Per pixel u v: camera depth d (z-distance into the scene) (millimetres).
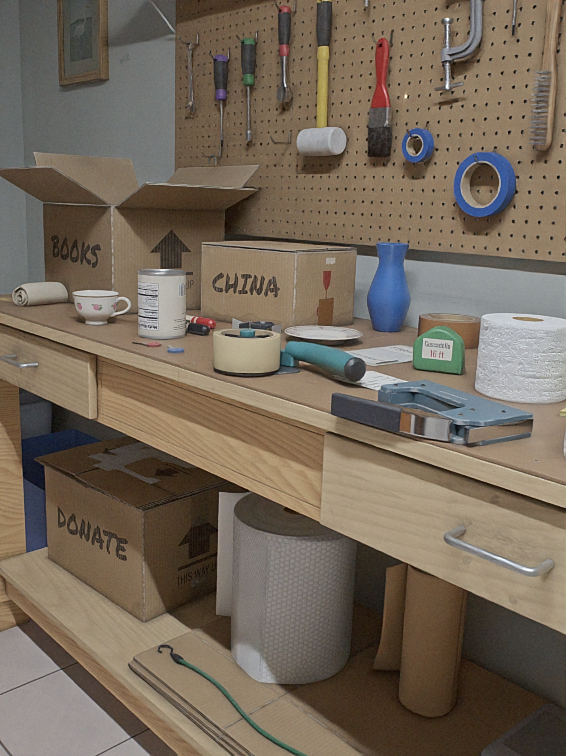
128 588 1651
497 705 1359
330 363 1029
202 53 1903
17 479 1876
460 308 1468
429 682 1305
